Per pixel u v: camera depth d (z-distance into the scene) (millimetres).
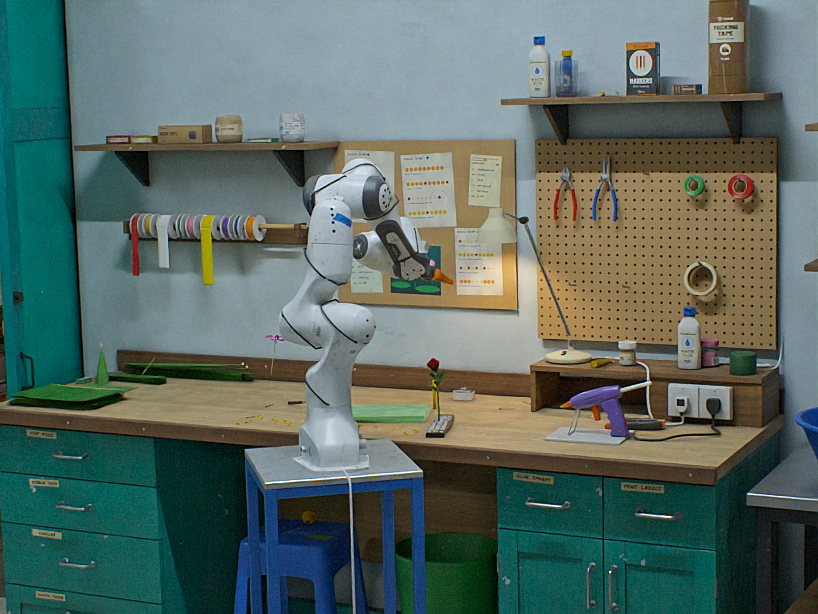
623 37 4583
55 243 5384
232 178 5210
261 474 3861
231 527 5064
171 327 5389
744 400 4353
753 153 4443
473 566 4504
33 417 4796
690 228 4548
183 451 4810
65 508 4802
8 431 4909
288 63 5065
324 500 5191
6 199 5032
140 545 4747
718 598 4012
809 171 4405
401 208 4948
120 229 5427
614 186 4629
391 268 4431
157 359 5411
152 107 5308
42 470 4871
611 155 4621
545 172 4715
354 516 5150
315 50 5018
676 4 4505
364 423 4525
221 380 5247
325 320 3890
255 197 5181
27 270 5180
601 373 4515
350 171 4070
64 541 4870
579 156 4663
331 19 4979
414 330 4995
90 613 4870
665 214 4574
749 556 4272
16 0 5096
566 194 4696
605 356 4732
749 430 4312
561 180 4641
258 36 5099
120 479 4747
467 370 4919
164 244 5220
